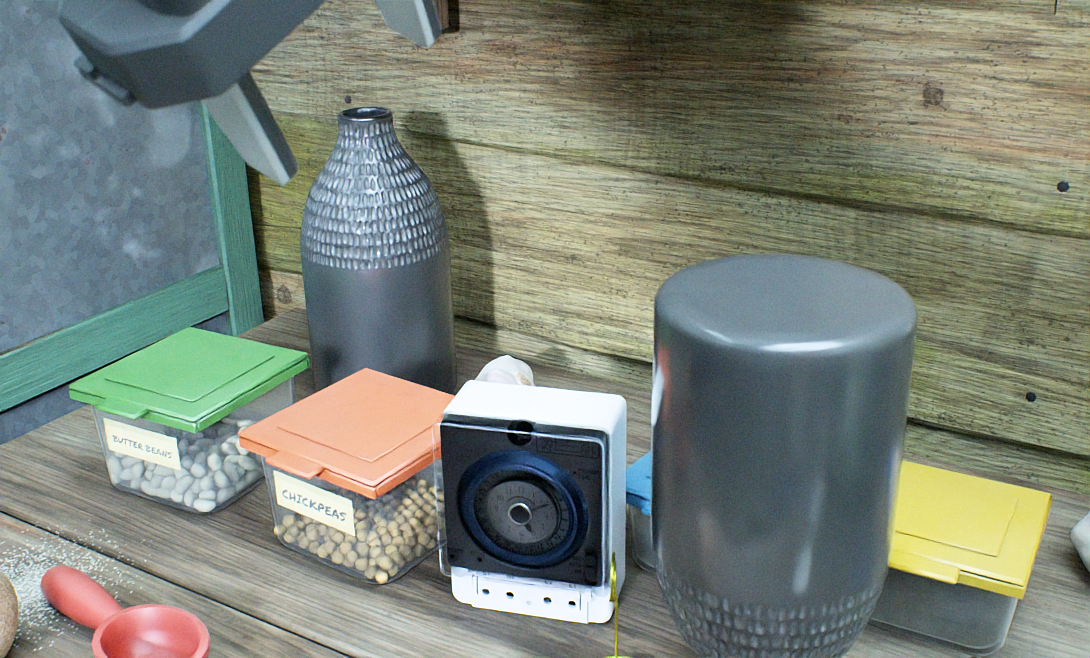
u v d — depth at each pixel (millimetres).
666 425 569
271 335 1169
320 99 1165
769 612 567
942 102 859
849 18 877
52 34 1003
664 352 559
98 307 1096
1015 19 818
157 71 315
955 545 689
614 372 1098
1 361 1010
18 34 976
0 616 679
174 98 324
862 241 929
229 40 318
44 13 993
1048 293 867
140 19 312
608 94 998
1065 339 870
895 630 725
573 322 1094
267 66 1189
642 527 837
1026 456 920
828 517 547
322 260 951
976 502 732
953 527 706
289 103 1187
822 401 523
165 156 1131
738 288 575
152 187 1125
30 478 915
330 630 734
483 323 1155
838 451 534
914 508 727
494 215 1107
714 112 953
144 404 830
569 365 1123
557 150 1040
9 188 995
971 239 885
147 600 765
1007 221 859
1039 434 900
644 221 1026
